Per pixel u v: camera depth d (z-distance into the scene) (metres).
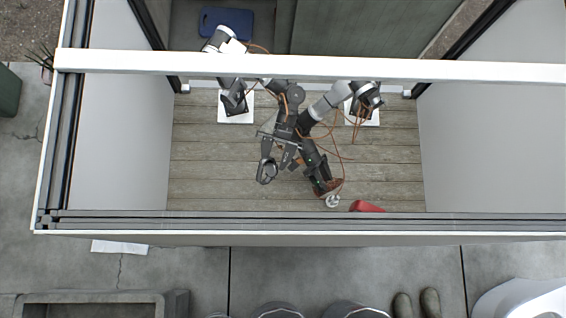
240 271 2.127
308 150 1.209
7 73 2.156
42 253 2.085
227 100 1.290
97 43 0.760
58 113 0.597
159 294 1.363
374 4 1.860
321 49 2.267
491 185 1.012
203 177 1.383
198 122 1.431
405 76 0.631
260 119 1.449
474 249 2.238
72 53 0.604
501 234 0.595
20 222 2.116
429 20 1.984
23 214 2.127
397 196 1.411
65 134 0.589
